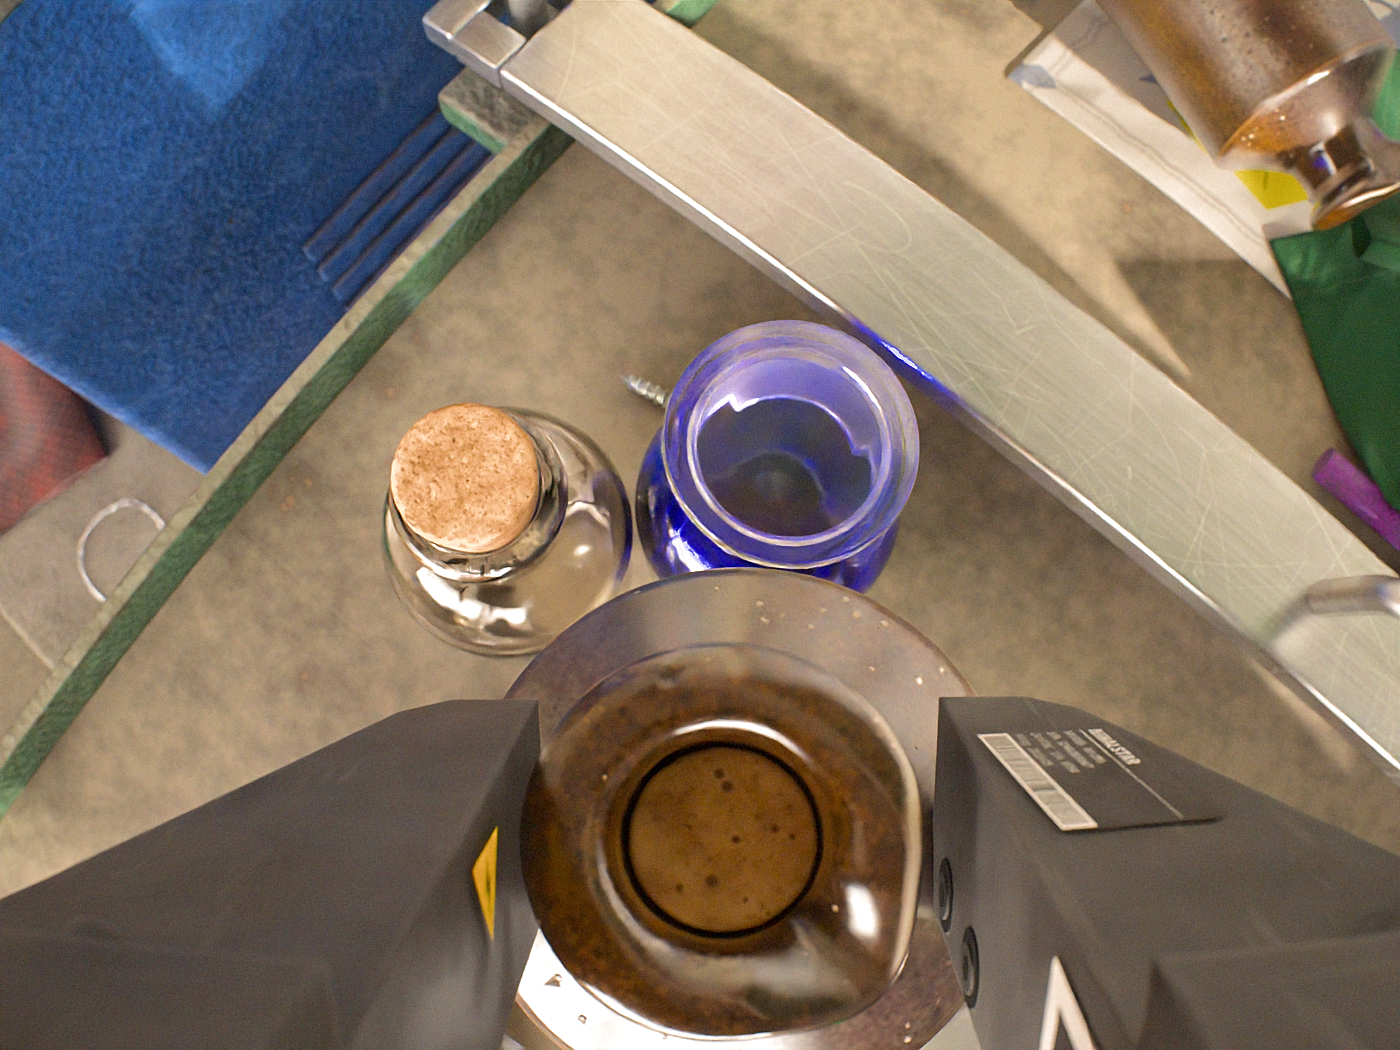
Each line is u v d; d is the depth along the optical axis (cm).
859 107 34.0
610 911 10.6
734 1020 10.0
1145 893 7.8
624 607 14.6
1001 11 35.0
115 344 37.5
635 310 32.4
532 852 10.9
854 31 34.6
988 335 29.0
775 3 34.7
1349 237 33.2
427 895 8.1
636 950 10.4
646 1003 10.2
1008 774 10.4
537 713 12.9
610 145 29.8
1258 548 28.1
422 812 9.7
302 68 36.2
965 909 11.0
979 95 34.2
